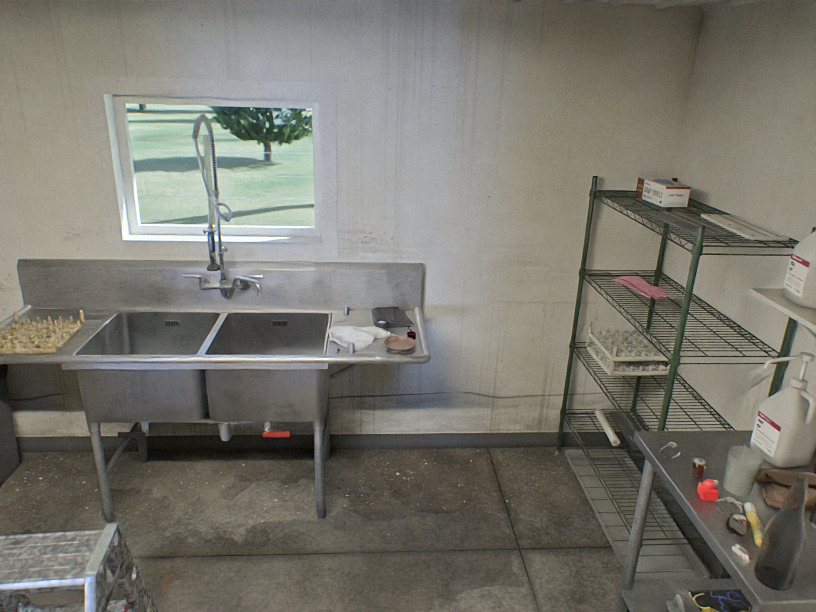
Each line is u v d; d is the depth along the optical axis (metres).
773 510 1.801
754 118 2.480
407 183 3.055
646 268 3.299
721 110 2.713
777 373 2.275
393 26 2.800
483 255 3.213
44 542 1.785
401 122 2.950
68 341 2.747
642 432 2.179
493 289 3.284
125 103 2.926
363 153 2.990
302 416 2.780
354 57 2.835
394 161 3.013
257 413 2.759
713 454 2.064
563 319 3.373
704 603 2.297
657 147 3.074
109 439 3.443
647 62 2.927
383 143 2.979
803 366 1.947
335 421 3.504
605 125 3.019
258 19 2.753
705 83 2.843
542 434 3.620
